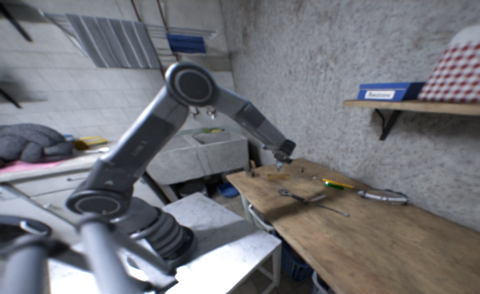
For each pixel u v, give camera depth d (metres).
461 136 0.519
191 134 1.683
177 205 0.798
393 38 0.548
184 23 1.206
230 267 0.514
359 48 0.639
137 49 0.924
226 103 0.321
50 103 1.141
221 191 2.046
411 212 0.677
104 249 0.127
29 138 0.870
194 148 1.312
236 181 0.941
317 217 0.665
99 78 1.174
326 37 0.721
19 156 0.883
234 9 1.132
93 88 1.191
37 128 0.901
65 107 1.185
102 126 1.346
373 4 0.554
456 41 0.363
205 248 0.578
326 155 1.027
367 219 0.648
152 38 1.178
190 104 0.289
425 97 0.442
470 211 0.581
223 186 2.065
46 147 0.922
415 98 0.517
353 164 0.895
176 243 0.504
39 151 0.900
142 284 0.280
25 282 0.109
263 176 0.986
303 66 0.882
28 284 0.108
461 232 0.580
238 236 0.621
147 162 0.333
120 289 0.095
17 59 0.980
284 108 1.160
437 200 0.645
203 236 0.625
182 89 0.268
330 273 0.465
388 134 0.686
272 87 1.166
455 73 0.381
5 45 0.935
